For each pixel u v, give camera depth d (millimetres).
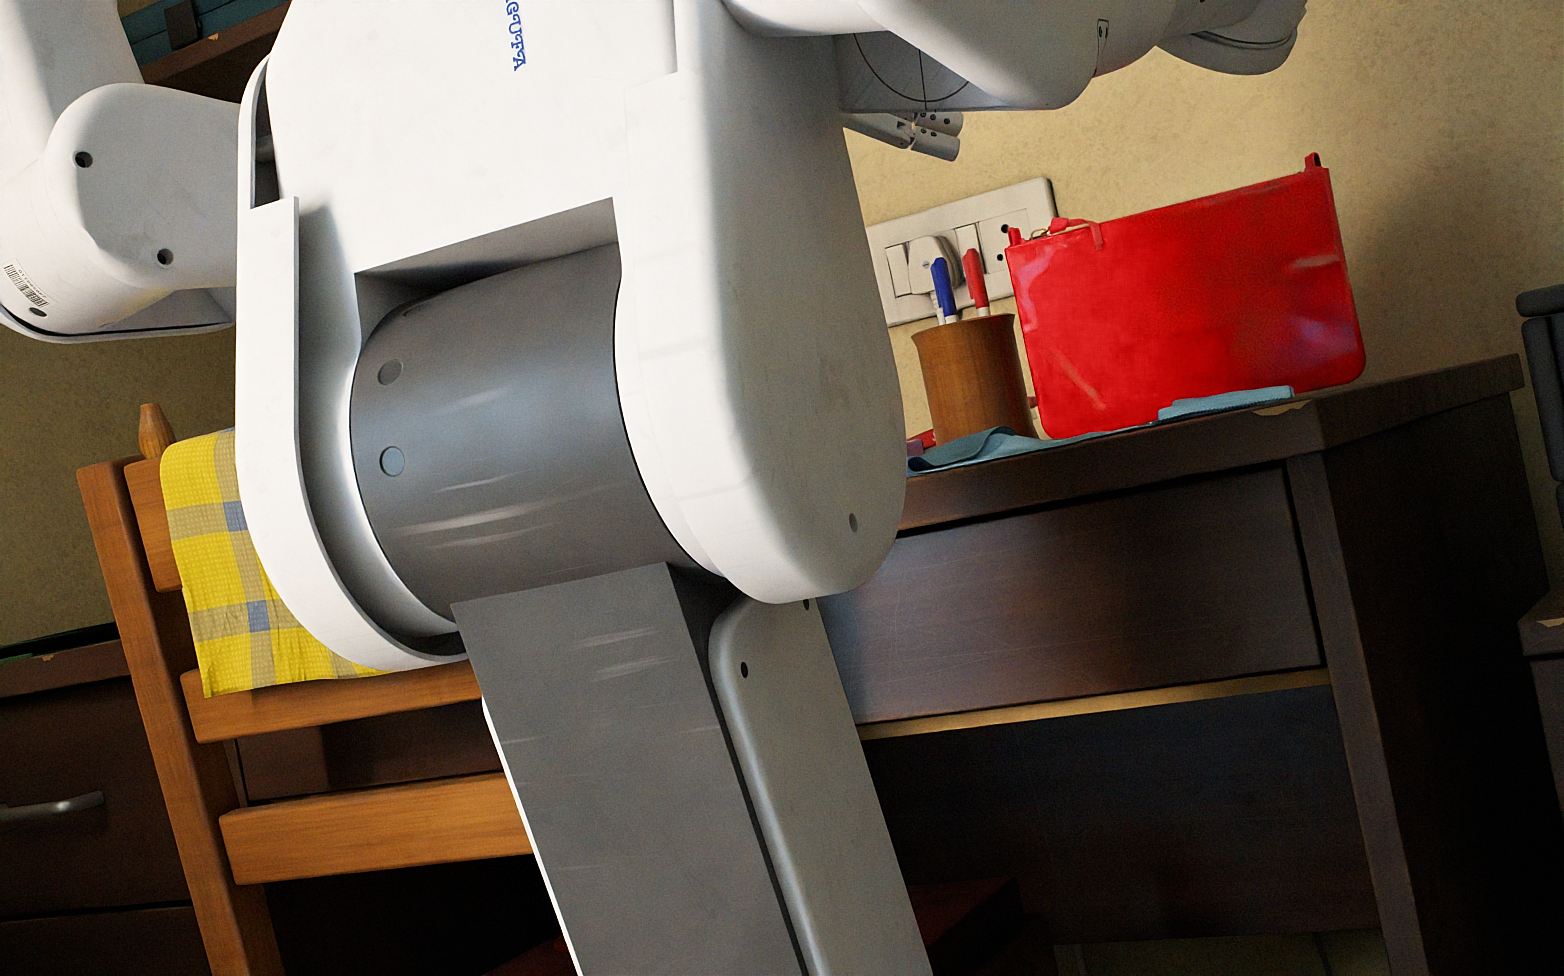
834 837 729
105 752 1320
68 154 771
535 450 650
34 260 807
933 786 1518
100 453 1762
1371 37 1376
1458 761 977
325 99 716
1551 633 909
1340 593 860
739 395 608
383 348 695
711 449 612
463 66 688
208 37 1645
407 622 721
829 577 651
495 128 681
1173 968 1526
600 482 645
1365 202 1389
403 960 1346
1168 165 1464
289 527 685
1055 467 895
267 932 1143
